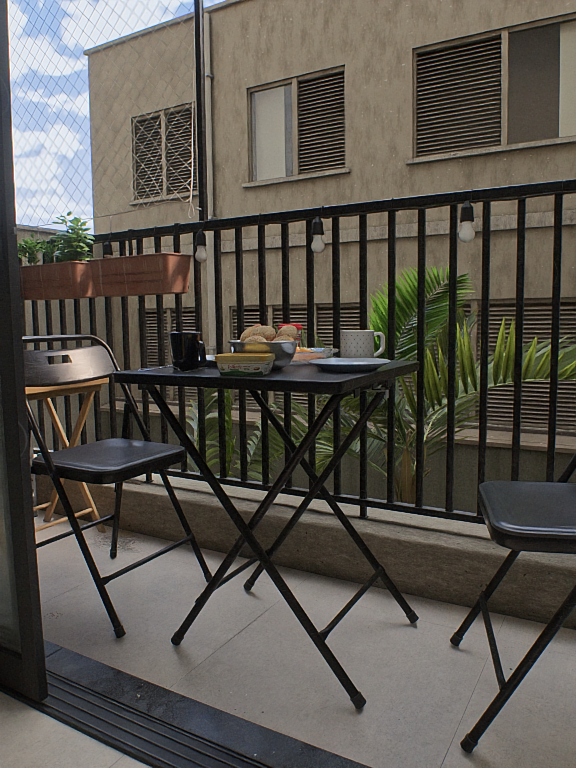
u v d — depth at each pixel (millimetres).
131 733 1181
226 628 1608
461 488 5449
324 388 1130
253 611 1702
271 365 1290
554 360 1634
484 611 1371
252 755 1121
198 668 1420
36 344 2729
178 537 2242
